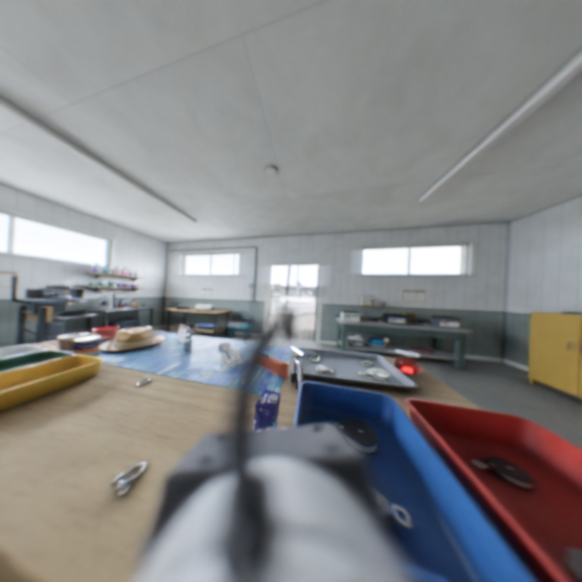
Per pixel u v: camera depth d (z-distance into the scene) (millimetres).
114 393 446
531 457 295
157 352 745
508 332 2245
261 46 735
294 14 648
